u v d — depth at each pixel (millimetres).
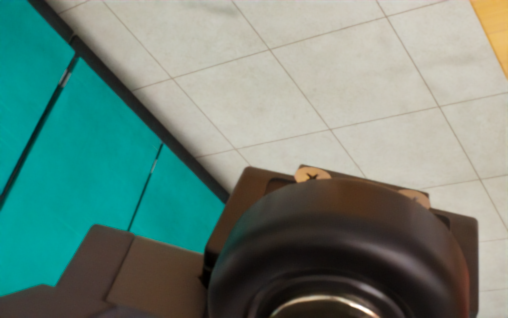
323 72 1723
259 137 1982
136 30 1757
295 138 1949
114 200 1738
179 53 1788
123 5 1697
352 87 1740
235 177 2163
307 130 1910
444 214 82
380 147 1894
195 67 1816
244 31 1676
